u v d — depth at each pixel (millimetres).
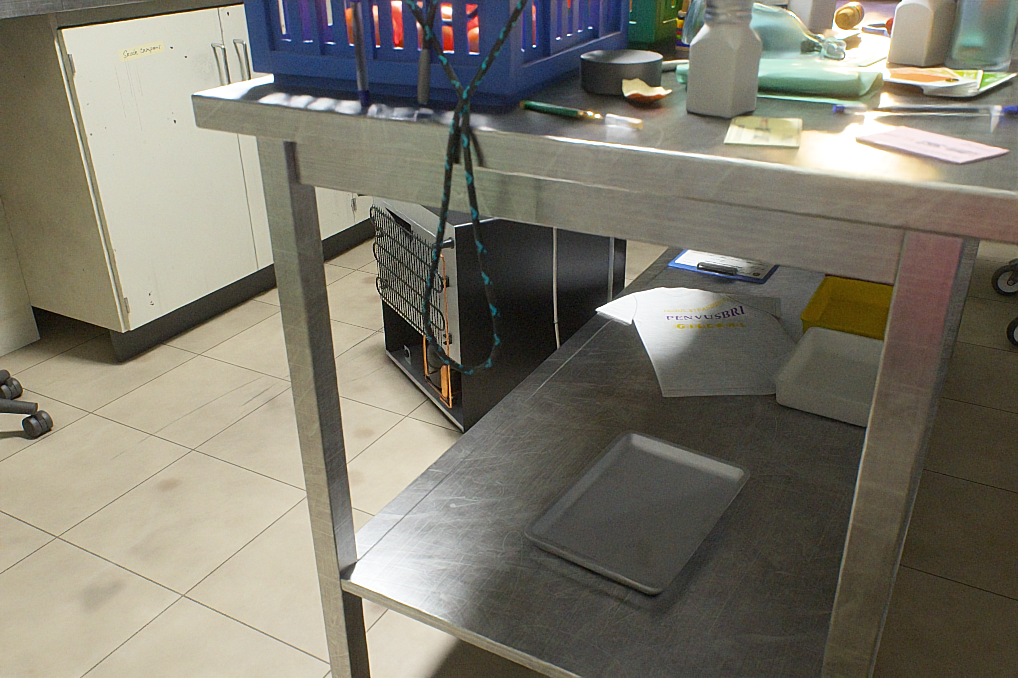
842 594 794
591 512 1267
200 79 2263
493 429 1476
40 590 1552
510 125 751
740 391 1568
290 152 918
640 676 1008
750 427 1471
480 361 1905
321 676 1370
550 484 1336
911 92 846
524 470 1370
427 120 772
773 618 1086
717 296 1873
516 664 1386
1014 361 2247
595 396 1568
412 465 1872
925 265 648
